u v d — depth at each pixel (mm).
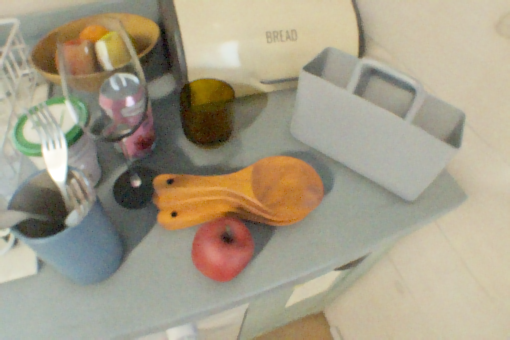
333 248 369
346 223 393
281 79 491
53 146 270
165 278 330
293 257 358
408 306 662
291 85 555
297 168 385
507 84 355
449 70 436
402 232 397
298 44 511
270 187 365
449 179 456
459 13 390
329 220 394
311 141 462
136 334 300
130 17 562
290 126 502
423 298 609
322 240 375
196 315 316
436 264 557
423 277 600
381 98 441
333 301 1059
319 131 439
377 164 410
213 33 458
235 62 485
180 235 366
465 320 504
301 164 387
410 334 669
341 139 422
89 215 252
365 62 325
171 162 436
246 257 303
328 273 609
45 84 529
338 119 403
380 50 573
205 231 305
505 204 397
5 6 510
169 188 343
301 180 377
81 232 247
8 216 229
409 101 414
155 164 431
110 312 299
